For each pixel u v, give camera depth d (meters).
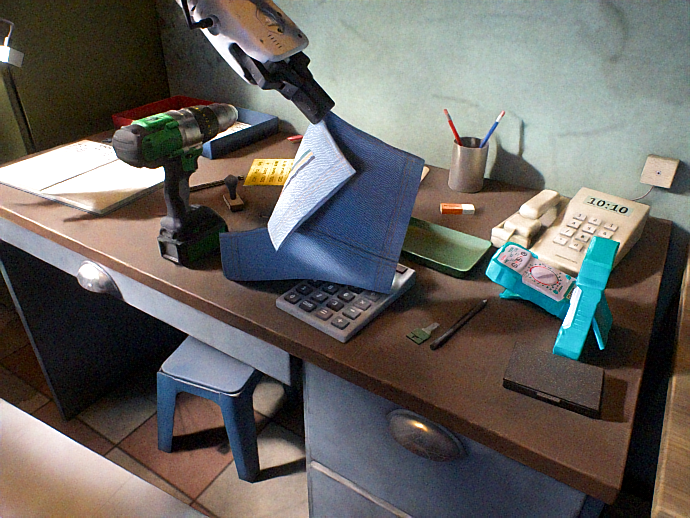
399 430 0.610
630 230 0.813
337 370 0.636
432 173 1.129
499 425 0.547
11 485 0.628
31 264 1.242
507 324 0.690
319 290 0.725
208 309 0.735
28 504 0.608
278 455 1.386
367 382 0.615
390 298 0.712
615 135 0.942
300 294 0.718
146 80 1.452
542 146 1.022
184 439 1.426
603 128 0.948
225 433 1.445
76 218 0.933
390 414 0.634
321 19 1.159
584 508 0.559
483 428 0.546
